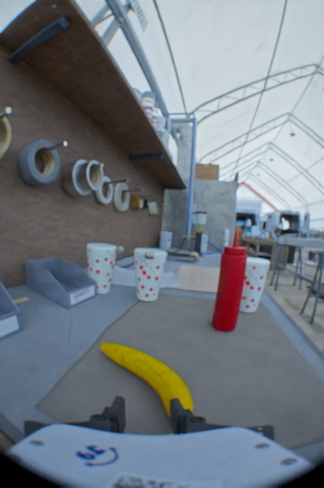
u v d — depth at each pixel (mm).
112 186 860
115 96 482
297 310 1937
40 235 446
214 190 1867
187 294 530
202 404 126
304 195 12949
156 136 762
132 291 512
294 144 9126
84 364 173
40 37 181
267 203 20968
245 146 9613
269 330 291
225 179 15099
